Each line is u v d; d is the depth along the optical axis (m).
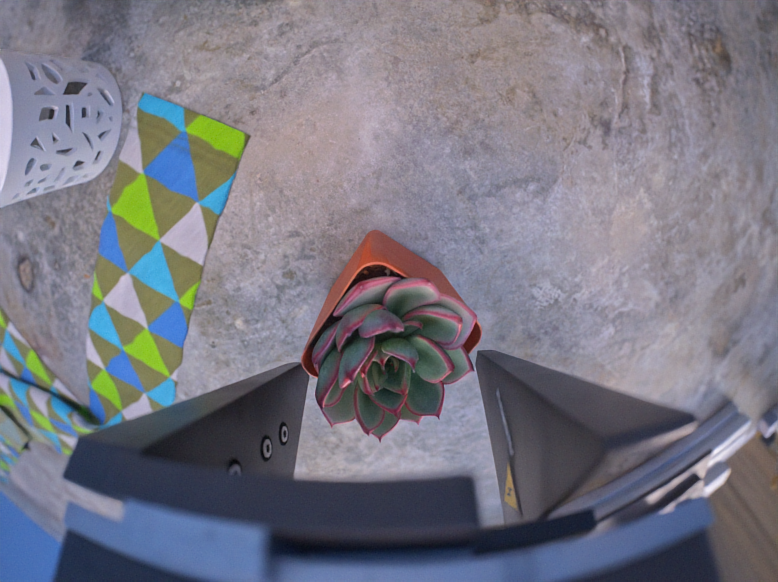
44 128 0.089
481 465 0.261
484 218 0.179
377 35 0.139
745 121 0.150
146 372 0.207
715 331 0.224
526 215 0.179
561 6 0.131
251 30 0.133
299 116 0.153
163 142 0.150
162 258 0.176
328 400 0.124
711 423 0.271
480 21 0.137
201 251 0.176
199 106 0.147
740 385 0.264
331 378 0.120
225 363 0.208
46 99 0.085
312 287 0.190
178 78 0.139
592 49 0.141
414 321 0.119
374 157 0.164
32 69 0.076
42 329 0.193
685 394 0.253
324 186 0.168
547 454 0.061
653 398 0.248
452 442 0.246
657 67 0.142
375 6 0.133
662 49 0.137
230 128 0.151
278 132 0.156
